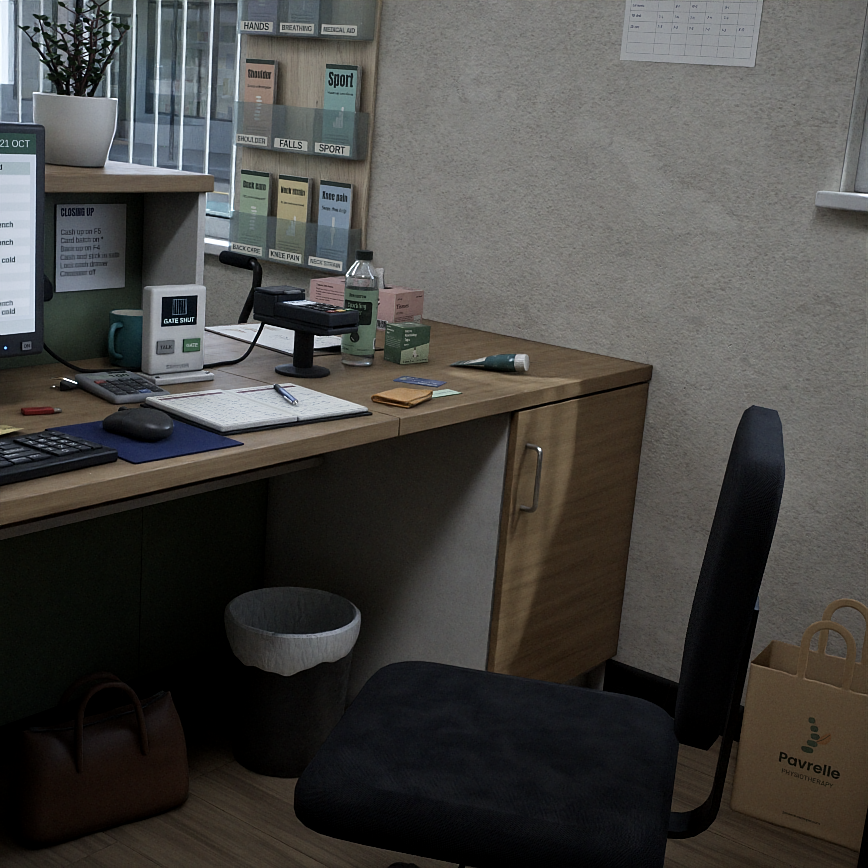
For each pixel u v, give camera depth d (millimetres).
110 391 2133
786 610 2711
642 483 2874
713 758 2728
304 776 1615
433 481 2594
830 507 2622
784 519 2685
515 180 2961
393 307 2934
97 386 2153
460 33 2995
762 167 2607
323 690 2482
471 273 3071
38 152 1938
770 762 2470
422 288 3164
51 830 2206
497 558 2535
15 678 2455
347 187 3212
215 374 2385
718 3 2612
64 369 2328
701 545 2808
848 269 2532
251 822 2353
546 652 2719
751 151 2616
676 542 2844
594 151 2829
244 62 3412
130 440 1900
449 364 2646
